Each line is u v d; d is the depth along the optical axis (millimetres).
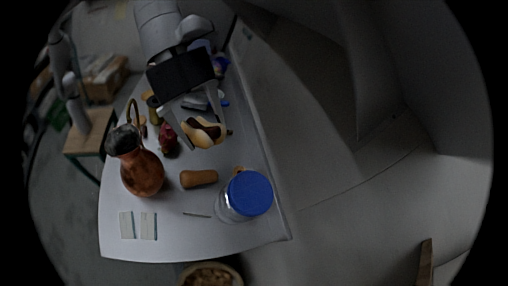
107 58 964
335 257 233
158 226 298
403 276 75
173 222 328
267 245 491
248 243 386
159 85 141
